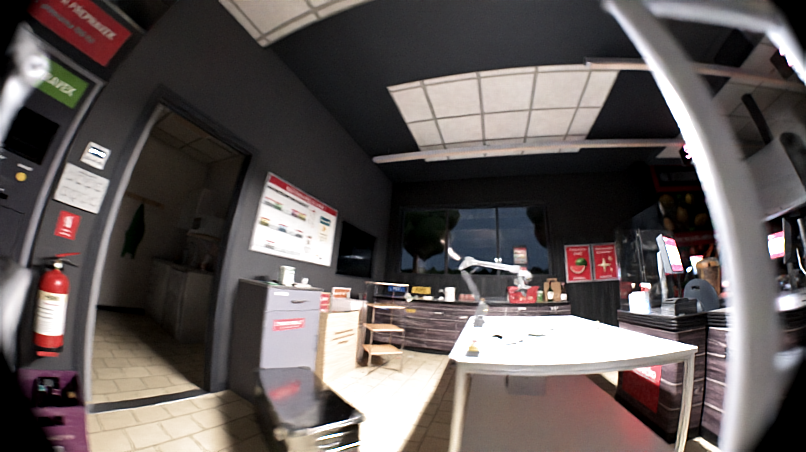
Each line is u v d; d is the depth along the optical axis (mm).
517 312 3125
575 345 1024
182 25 1133
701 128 189
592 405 1075
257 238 1903
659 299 2418
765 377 73
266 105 2009
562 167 3804
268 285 1576
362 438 1162
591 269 3296
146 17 1288
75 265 606
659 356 638
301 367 1499
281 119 2204
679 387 765
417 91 2569
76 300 618
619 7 292
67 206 626
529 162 3789
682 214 3163
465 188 4525
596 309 3079
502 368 862
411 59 2148
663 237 1164
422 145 3630
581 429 854
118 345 1295
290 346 1686
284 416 841
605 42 1572
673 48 209
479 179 4494
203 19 1275
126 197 2316
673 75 219
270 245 2034
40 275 466
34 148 452
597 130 2740
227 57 1551
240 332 1531
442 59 2117
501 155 3694
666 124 2273
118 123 869
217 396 1244
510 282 3696
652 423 834
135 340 1544
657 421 803
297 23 1683
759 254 114
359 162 3747
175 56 1143
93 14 573
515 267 1778
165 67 1093
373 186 4196
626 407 1153
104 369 893
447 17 1685
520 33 1720
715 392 603
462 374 903
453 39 1888
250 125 1851
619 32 1435
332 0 1510
